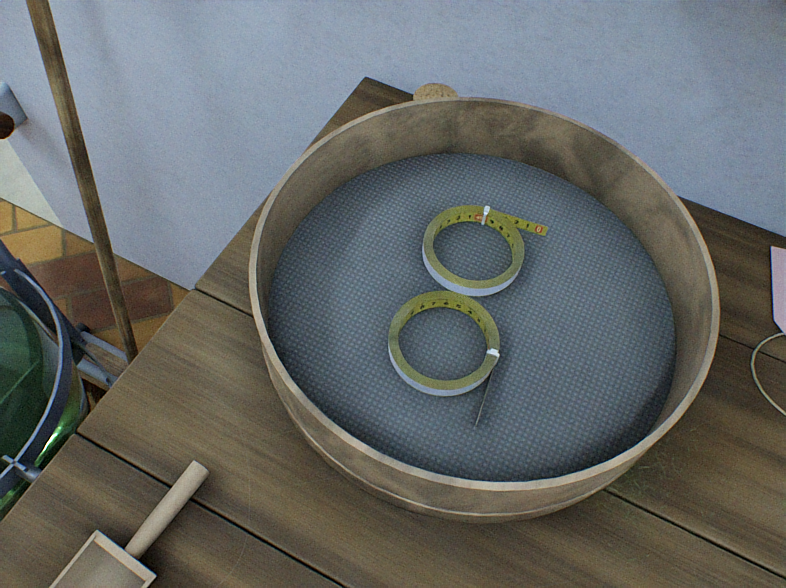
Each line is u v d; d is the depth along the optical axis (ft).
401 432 1.563
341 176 1.927
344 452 1.401
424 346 1.686
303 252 1.826
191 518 1.510
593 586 1.464
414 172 1.995
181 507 1.477
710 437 1.657
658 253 1.818
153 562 1.458
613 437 1.575
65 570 1.382
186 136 3.295
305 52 2.446
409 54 2.221
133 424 1.622
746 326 1.832
